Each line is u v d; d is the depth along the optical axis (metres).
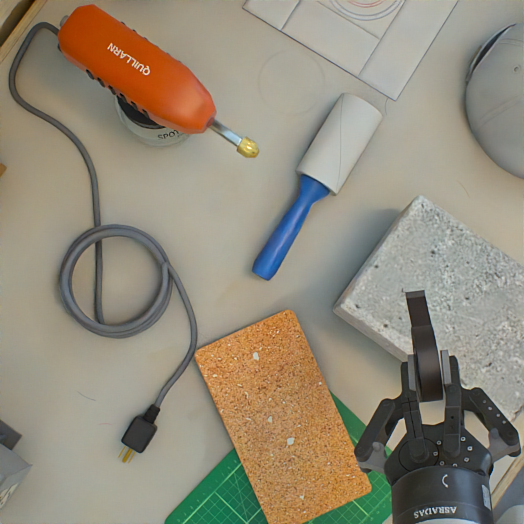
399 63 1.211
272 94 1.210
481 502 0.772
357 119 1.153
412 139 1.206
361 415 1.181
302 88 1.210
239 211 1.199
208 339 1.187
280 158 1.204
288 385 1.159
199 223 1.197
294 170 1.203
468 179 1.203
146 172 1.202
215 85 1.210
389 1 1.217
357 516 1.169
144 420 1.157
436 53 1.214
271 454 1.153
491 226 1.198
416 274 1.053
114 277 1.192
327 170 1.149
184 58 1.212
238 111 1.208
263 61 1.213
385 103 1.209
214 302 1.190
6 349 1.185
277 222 1.198
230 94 1.209
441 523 0.751
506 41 1.143
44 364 1.184
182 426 1.179
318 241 1.196
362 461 0.838
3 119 1.206
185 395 1.182
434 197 1.201
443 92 1.211
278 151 1.204
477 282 1.052
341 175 1.158
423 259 1.054
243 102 1.209
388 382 1.184
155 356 1.185
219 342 1.163
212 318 1.189
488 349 1.047
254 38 1.215
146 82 1.041
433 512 0.758
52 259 1.193
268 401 1.158
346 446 1.154
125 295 1.190
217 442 1.178
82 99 1.208
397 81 1.210
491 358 1.047
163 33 1.215
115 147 1.204
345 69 1.211
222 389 1.159
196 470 1.175
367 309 1.050
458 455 0.812
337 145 1.151
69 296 1.158
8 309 1.189
